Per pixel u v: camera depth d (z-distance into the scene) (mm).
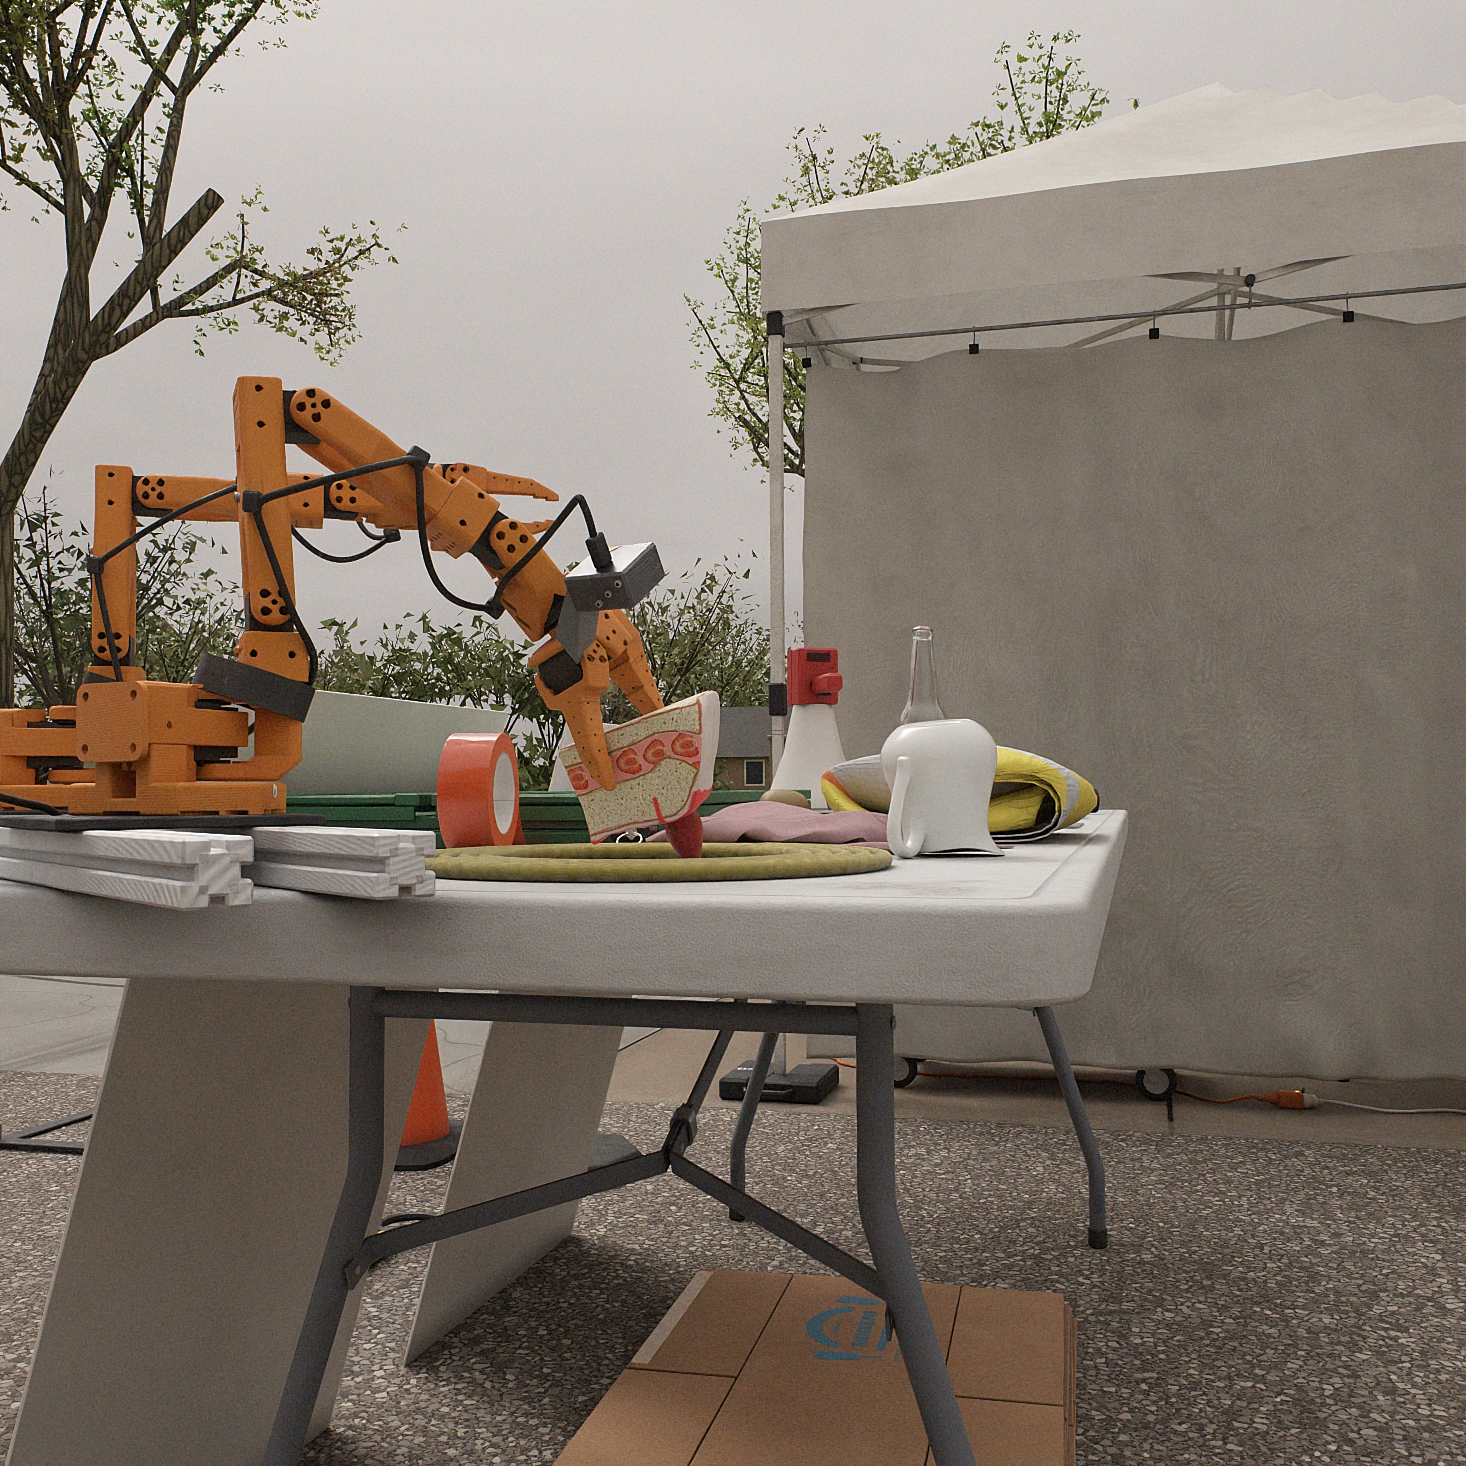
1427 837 3484
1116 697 3641
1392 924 3482
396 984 703
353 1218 1183
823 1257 1153
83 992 5746
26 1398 1232
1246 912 3523
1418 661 3502
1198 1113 3531
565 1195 1260
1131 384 3667
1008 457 3774
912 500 3793
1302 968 3466
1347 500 3510
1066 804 1252
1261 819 3519
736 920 658
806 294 3832
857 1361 1879
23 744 1042
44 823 724
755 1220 1209
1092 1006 3633
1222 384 3641
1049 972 629
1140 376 3660
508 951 686
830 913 647
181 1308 1428
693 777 882
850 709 3832
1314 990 3465
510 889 727
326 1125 1618
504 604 939
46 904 755
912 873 842
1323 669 3489
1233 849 3546
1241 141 4189
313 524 1126
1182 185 3590
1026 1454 1619
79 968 748
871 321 4849
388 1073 1735
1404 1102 3650
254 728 849
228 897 612
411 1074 1797
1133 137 4343
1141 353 3666
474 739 1068
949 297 4952
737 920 658
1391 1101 3662
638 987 669
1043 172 4029
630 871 769
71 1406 1296
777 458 3847
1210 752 3588
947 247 3738
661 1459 1610
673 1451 1629
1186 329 5495
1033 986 626
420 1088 3168
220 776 830
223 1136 1421
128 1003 1228
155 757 778
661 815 900
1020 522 3755
